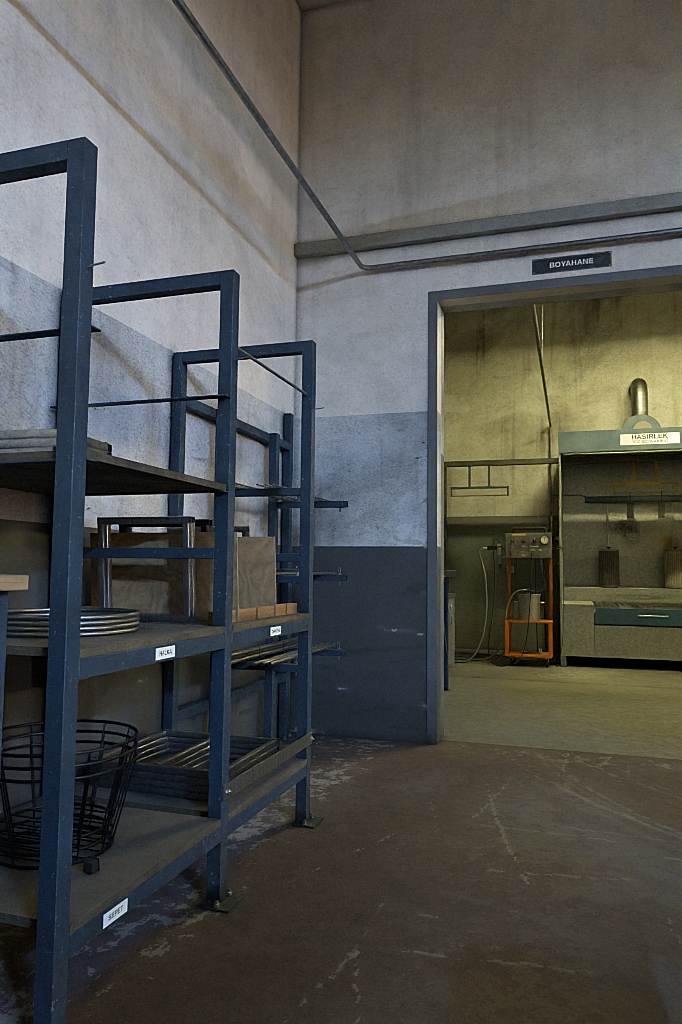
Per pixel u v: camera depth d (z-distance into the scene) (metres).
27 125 2.054
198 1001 1.460
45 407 2.111
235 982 1.529
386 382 3.869
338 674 3.833
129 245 2.525
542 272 3.658
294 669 2.836
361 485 3.870
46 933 1.286
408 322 3.856
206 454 3.041
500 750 3.537
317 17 4.153
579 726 4.108
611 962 1.623
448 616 5.347
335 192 4.040
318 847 2.276
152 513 2.644
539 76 3.738
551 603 6.905
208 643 1.833
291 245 4.002
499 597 8.100
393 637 3.757
